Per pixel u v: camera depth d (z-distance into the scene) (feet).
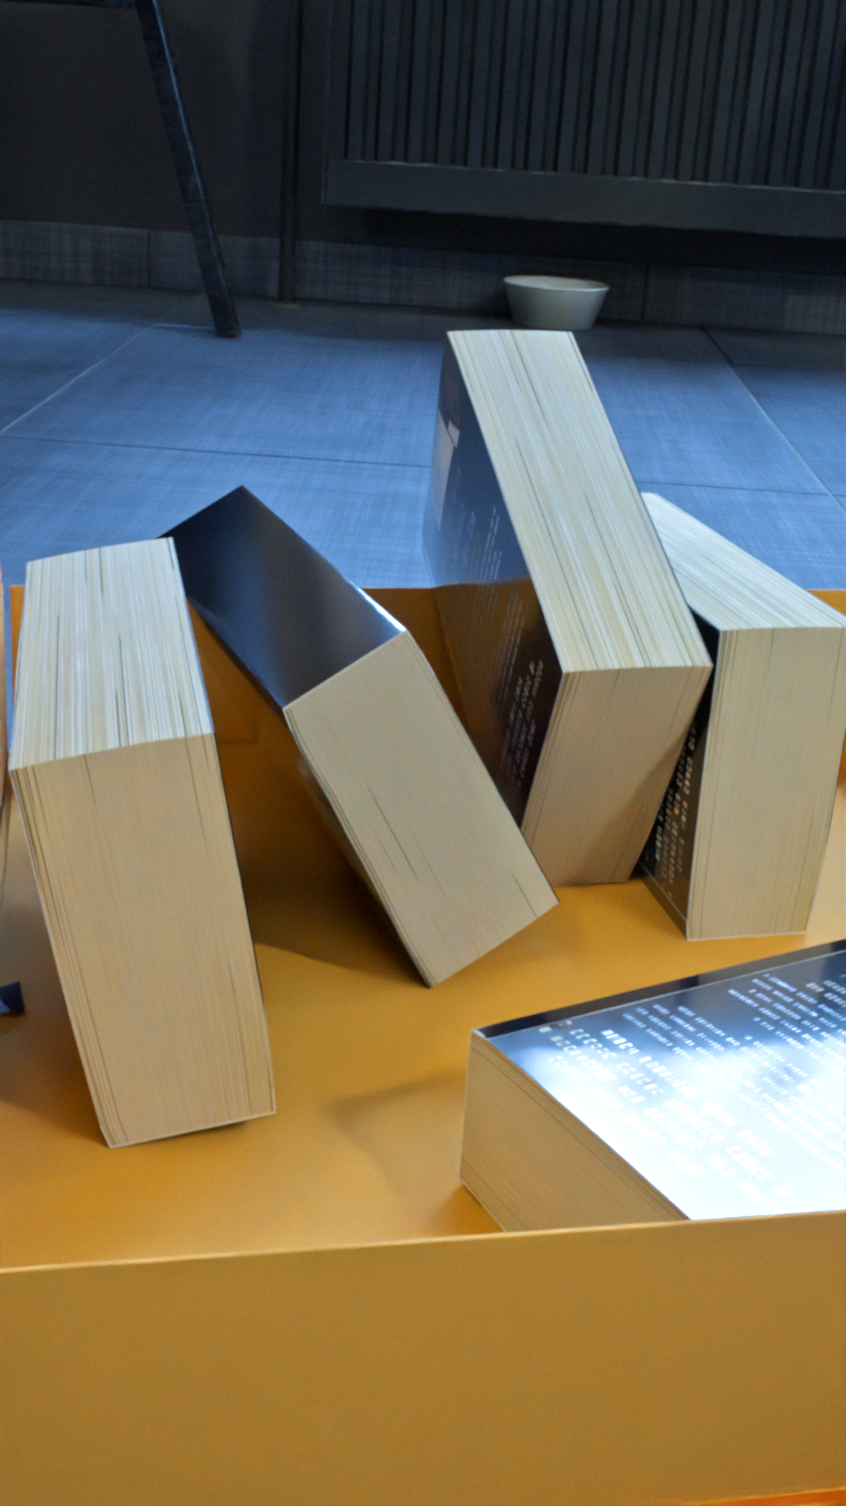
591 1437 1.032
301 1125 1.417
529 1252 0.969
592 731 1.676
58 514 3.314
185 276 6.654
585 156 6.038
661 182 6.040
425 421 4.441
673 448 4.301
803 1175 1.135
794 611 1.706
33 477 3.591
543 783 1.724
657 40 5.889
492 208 6.102
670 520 2.040
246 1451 0.986
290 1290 0.948
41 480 3.570
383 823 1.553
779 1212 1.096
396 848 1.568
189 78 6.405
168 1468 0.980
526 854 1.622
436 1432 1.007
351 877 1.848
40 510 3.335
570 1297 0.987
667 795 1.788
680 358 5.778
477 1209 1.326
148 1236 1.272
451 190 6.087
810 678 1.683
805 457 4.294
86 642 1.476
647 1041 1.292
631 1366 1.016
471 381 1.905
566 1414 1.021
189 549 1.884
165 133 6.482
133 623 1.510
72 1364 0.940
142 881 1.288
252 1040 1.358
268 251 6.602
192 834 1.281
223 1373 0.961
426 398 4.761
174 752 1.254
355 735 1.509
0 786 1.956
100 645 1.464
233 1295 0.942
